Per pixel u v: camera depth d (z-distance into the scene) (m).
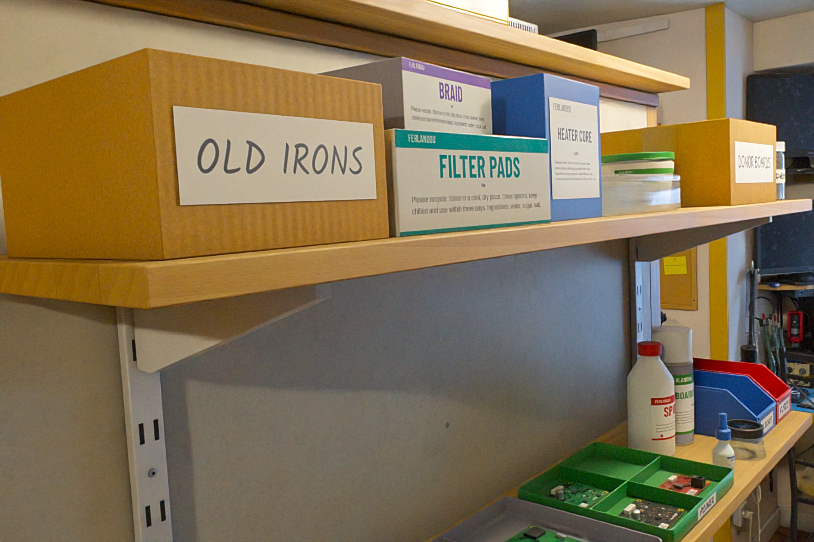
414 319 0.786
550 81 0.575
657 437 0.980
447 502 0.837
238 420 0.612
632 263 1.198
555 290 1.020
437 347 0.817
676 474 0.918
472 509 0.875
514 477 0.946
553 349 1.018
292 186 0.359
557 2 2.660
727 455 0.930
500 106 0.592
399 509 0.772
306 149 0.366
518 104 0.582
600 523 0.759
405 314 0.774
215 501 0.596
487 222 0.489
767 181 1.003
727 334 2.770
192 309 0.469
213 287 0.302
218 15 0.586
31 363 0.484
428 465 0.809
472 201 0.476
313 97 0.370
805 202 1.098
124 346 0.522
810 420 1.149
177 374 0.568
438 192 0.451
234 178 0.331
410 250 0.398
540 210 0.537
